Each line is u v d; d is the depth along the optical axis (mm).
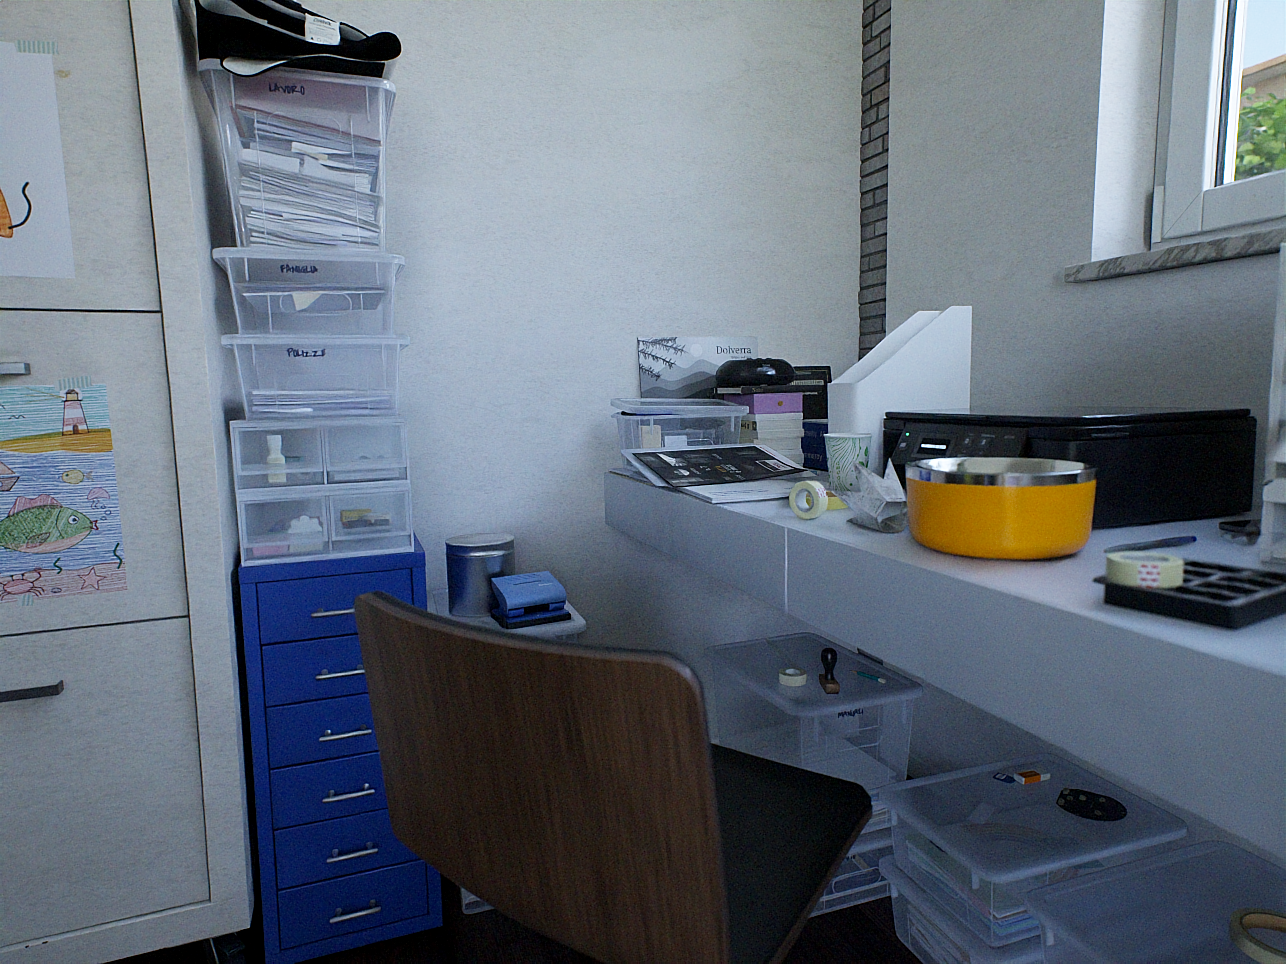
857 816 961
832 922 1490
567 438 1913
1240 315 1240
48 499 1172
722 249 1999
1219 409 1125
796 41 2012
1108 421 1052
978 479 880
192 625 1242
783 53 2004
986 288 1704
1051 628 724
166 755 1255
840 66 2059
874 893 1571
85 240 1159
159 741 1250
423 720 813
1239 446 1131
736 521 1294
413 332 1775
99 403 1181
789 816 963
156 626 1233
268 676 1333
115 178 1164
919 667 895
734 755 1127
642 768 661
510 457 1872
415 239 1758
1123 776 667
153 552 1223
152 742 1247
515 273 1836
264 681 1332
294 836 1371
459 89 1760
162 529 1224
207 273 1282
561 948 1438
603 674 653
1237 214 1346
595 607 1977
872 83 2037
